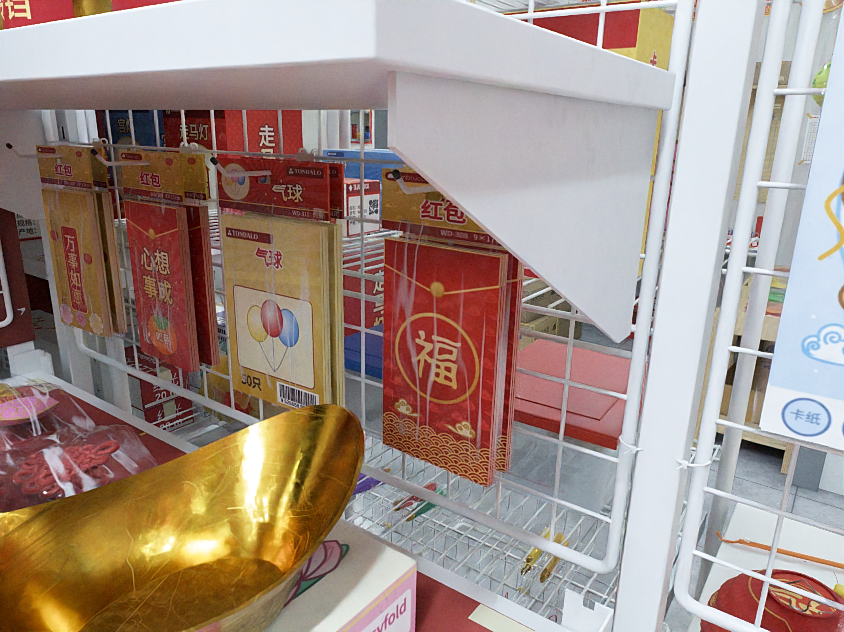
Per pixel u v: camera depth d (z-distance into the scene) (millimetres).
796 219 4110
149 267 659
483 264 414
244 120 597
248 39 168
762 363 3339
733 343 3314
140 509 381
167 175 607
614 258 349
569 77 236
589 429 743
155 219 631
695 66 350
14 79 251
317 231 503
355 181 809
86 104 522
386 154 1035
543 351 1000
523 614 461
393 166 1033
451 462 471
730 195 368
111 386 985
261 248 545
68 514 355
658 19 525
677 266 380
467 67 179
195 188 626
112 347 959
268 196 531
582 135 279
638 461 424
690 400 394
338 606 370
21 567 323
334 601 374
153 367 1169
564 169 269
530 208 249
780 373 322
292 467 407
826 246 298
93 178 732
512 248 242
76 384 926
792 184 344
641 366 417
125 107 584
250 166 535
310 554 313
